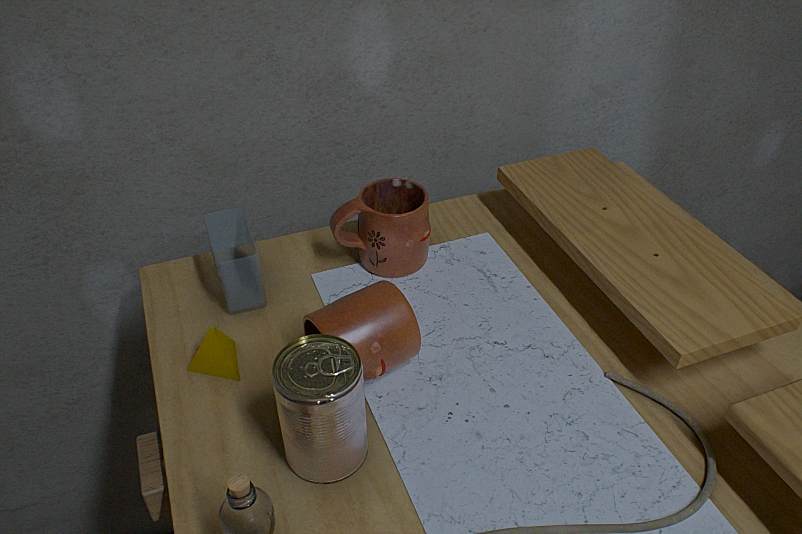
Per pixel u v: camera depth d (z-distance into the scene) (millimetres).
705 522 564
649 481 595
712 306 671
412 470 604
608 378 688
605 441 628
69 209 894
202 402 667
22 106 800
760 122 1288
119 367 1075
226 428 642
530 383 683
